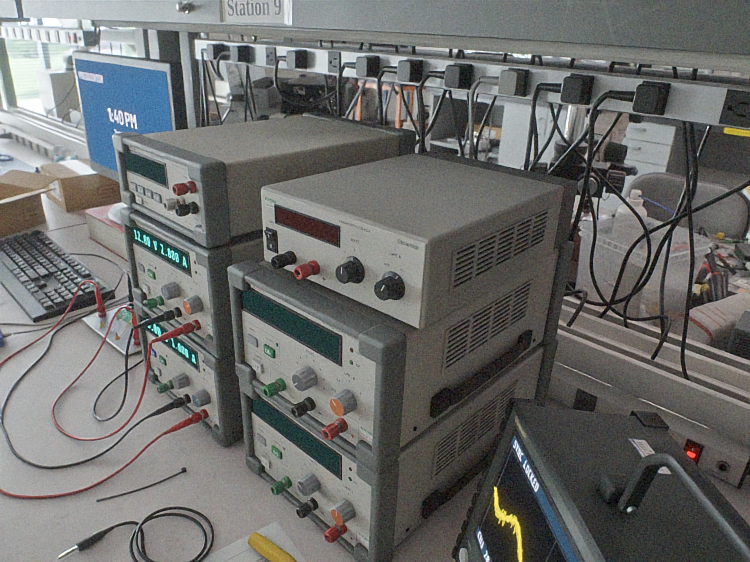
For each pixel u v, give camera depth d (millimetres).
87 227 1471
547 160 3815
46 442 730
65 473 682
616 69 824
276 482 645
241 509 644
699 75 757
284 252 566
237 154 648
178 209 612
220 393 698
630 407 774
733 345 892
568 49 477
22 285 1118
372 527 545
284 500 659
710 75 748
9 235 1400
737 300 1011
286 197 540
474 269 503
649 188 1737
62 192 1553
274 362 593
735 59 395
